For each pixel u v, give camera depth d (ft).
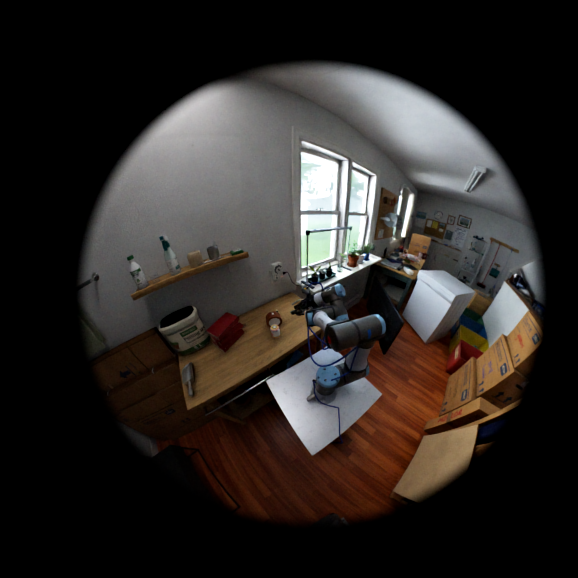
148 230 1.274
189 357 2.064
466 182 3.564
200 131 1.029
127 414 1.091
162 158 0.914
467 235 7.481
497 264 6.056
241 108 1.121
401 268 6.164
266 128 1.602
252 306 3.380
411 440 2.361
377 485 1.543
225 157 1.537
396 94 0.976
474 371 2.472
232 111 1.083
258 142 1.699
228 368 2.031
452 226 8.220
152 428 1.506
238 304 3.074
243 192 2.078
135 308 1.456
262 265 3.097
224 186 1.806
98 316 0.904
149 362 1.690
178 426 2.050
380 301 5.625
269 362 2.214
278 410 3.424
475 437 0.898
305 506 1.242
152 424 1.525
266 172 2.134
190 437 2.191
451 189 5.413
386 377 4.248
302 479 1.843
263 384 3.431
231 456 2.103
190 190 1.473
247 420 3.052
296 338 2.675
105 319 1.020
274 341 2.594
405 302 7.990
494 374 1.659
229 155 1.556
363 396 1.815
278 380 2.050
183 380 1.621
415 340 5.519
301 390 1.928
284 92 1.231
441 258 10.040
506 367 1.370
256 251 2.842
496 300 4.064
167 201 1.305
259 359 2.246
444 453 1.198
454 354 3.970
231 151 1.534
